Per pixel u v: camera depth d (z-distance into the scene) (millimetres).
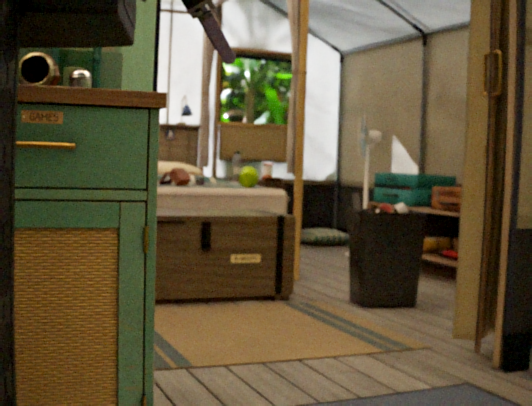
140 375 1397
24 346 1313
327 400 2268
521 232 2613
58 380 1341
